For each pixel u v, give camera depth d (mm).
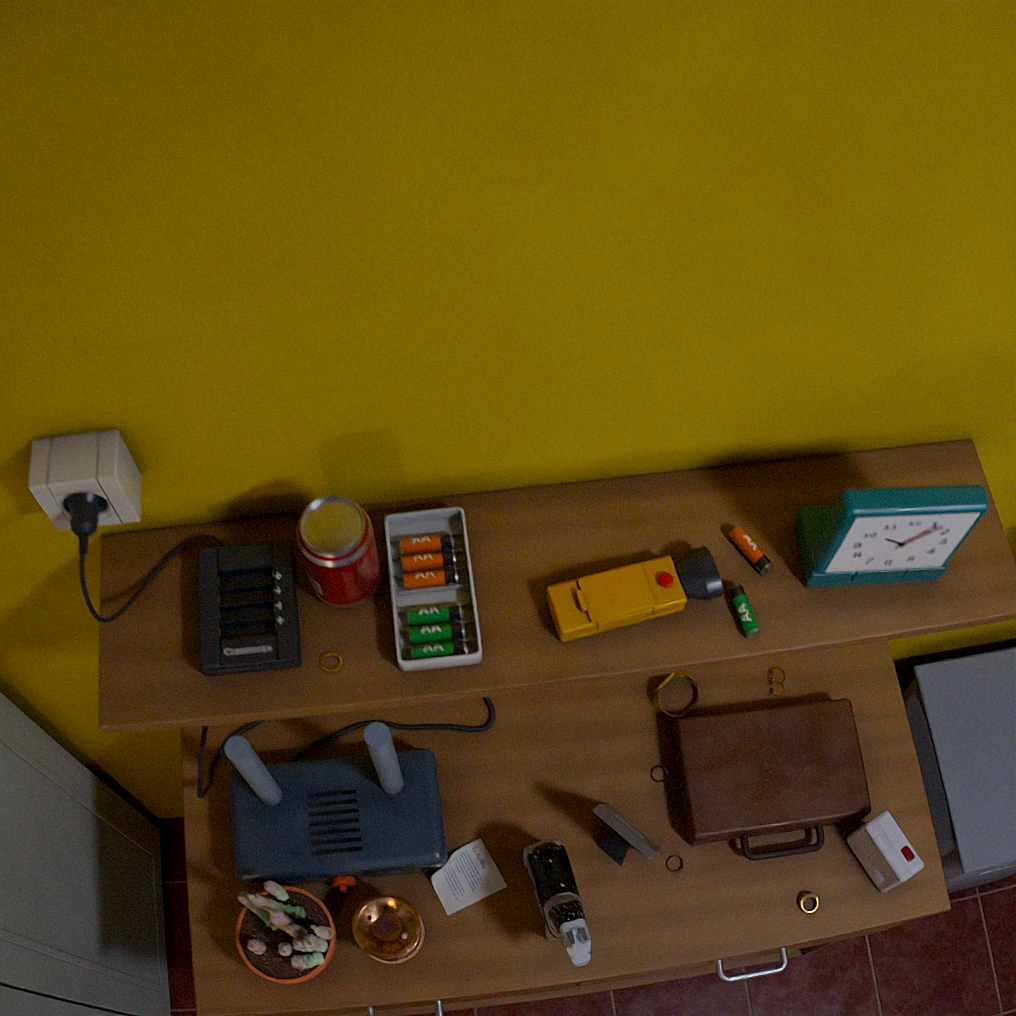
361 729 1475
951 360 1012
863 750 1456
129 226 735
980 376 1043
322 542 967
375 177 732
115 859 1756
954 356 1006
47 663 1368
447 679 1028
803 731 1420
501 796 1433
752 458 1130
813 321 934
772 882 1375
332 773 1381
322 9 604
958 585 1069
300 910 1287
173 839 2143
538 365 945
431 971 1326
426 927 1352
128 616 1054
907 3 637
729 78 687
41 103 627
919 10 642
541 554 1086
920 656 1794
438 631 1030
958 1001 1974
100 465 924
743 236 828
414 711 1487
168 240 754
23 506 1032
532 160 736
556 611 1033
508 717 1483
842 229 831
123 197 711
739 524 1101
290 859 1329
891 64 683
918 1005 1975
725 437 1087
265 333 861
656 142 733
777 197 793
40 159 667
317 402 951
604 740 1468
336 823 1350
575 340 921
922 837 1397
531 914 1360
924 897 1358
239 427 968
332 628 1050
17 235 723
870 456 1138
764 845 1399
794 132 735
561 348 928
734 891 1371
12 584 1169
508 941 1344
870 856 1342
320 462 1035
